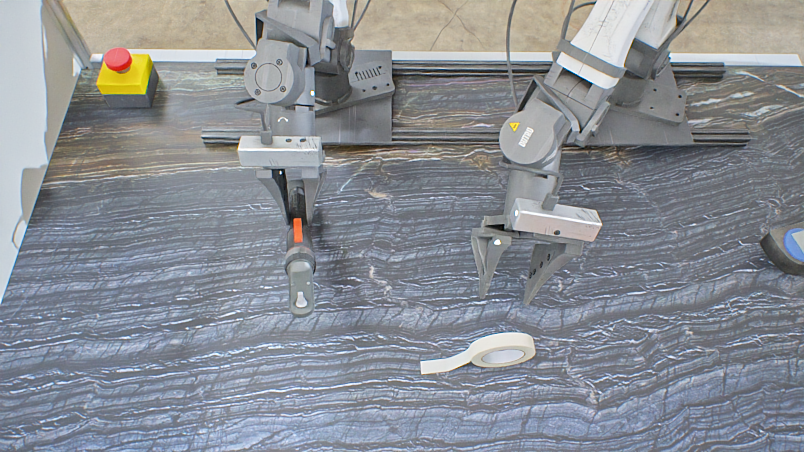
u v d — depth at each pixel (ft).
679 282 2.887
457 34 7.192
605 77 2.268
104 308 2.767
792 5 7.555
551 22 7.323
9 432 2.494
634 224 3.040
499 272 2.895
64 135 3.242
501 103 3.411
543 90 2.365
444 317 2.777
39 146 3.069
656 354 2.711
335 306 2.793
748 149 3.286
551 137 2.155
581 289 2.860
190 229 2.977
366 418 2.550
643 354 2.710
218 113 3.336
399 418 2.552
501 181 3.152
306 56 2.507
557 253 2.380
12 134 2.852
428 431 2.529
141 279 2.841
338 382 2.622
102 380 2.606
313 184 2.588
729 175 3.199
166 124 3.292
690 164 3.229
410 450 2.490
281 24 2.485
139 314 2.756
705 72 3.491
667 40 2.791
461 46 7.097
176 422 2.526
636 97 3.220
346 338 2.719
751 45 7.198
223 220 3.005
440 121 3.339
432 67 3.444
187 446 2.481
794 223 3.061
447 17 7.330
